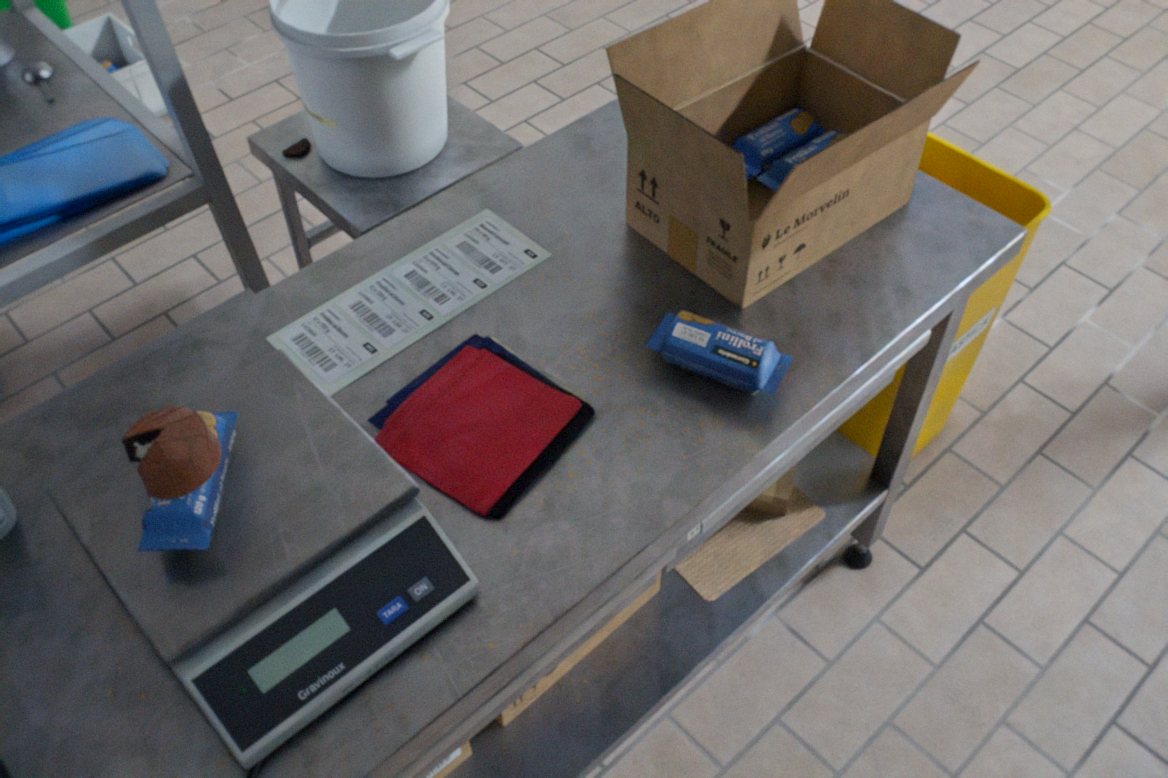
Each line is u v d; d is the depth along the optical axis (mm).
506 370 1093
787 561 1548
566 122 2705
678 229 1194
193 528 837
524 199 1308
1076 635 1723
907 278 1208
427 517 919
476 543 973
